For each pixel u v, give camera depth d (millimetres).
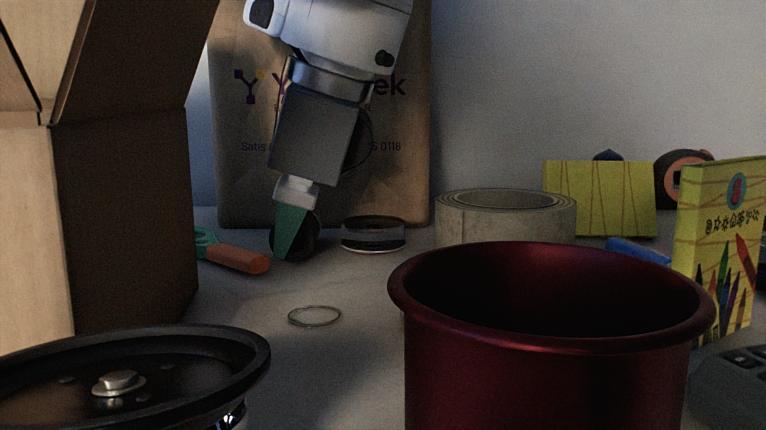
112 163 237
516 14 678
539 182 721
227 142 555
